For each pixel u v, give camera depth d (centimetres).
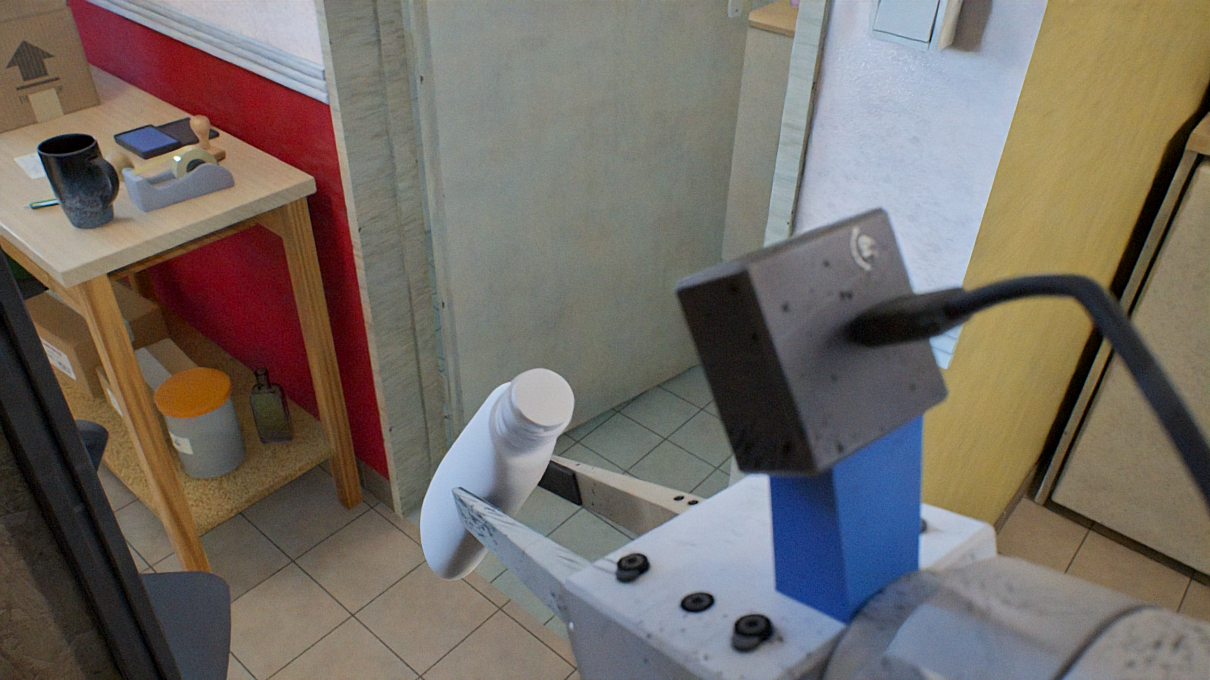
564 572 26.1
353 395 184.4
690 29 179.7
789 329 16.4
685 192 202.5
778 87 234.1
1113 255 158.9
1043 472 208.9
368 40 138.7
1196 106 164.1
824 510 17.6
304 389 200.3
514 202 171.7
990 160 77.1
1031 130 80.6
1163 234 163.1
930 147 80.1
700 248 215.8
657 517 29.2
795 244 16.8
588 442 214.5
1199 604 178.9
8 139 161.9
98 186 132.8
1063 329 148.0
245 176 151.4
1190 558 180.6
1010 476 173.7
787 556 19.2
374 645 167.8
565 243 185.7
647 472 206.5
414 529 191.2
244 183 149.2
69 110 171.5
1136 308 166.9
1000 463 154.9
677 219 205.2
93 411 193.0
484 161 162.6
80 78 170.9
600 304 202.0
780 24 227.5
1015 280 14.6
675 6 174.3
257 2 143.5
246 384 201.4
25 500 54.0
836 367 16.8
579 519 194.4
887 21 73.9
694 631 19.5
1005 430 143.6
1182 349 164.3
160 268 228.5
